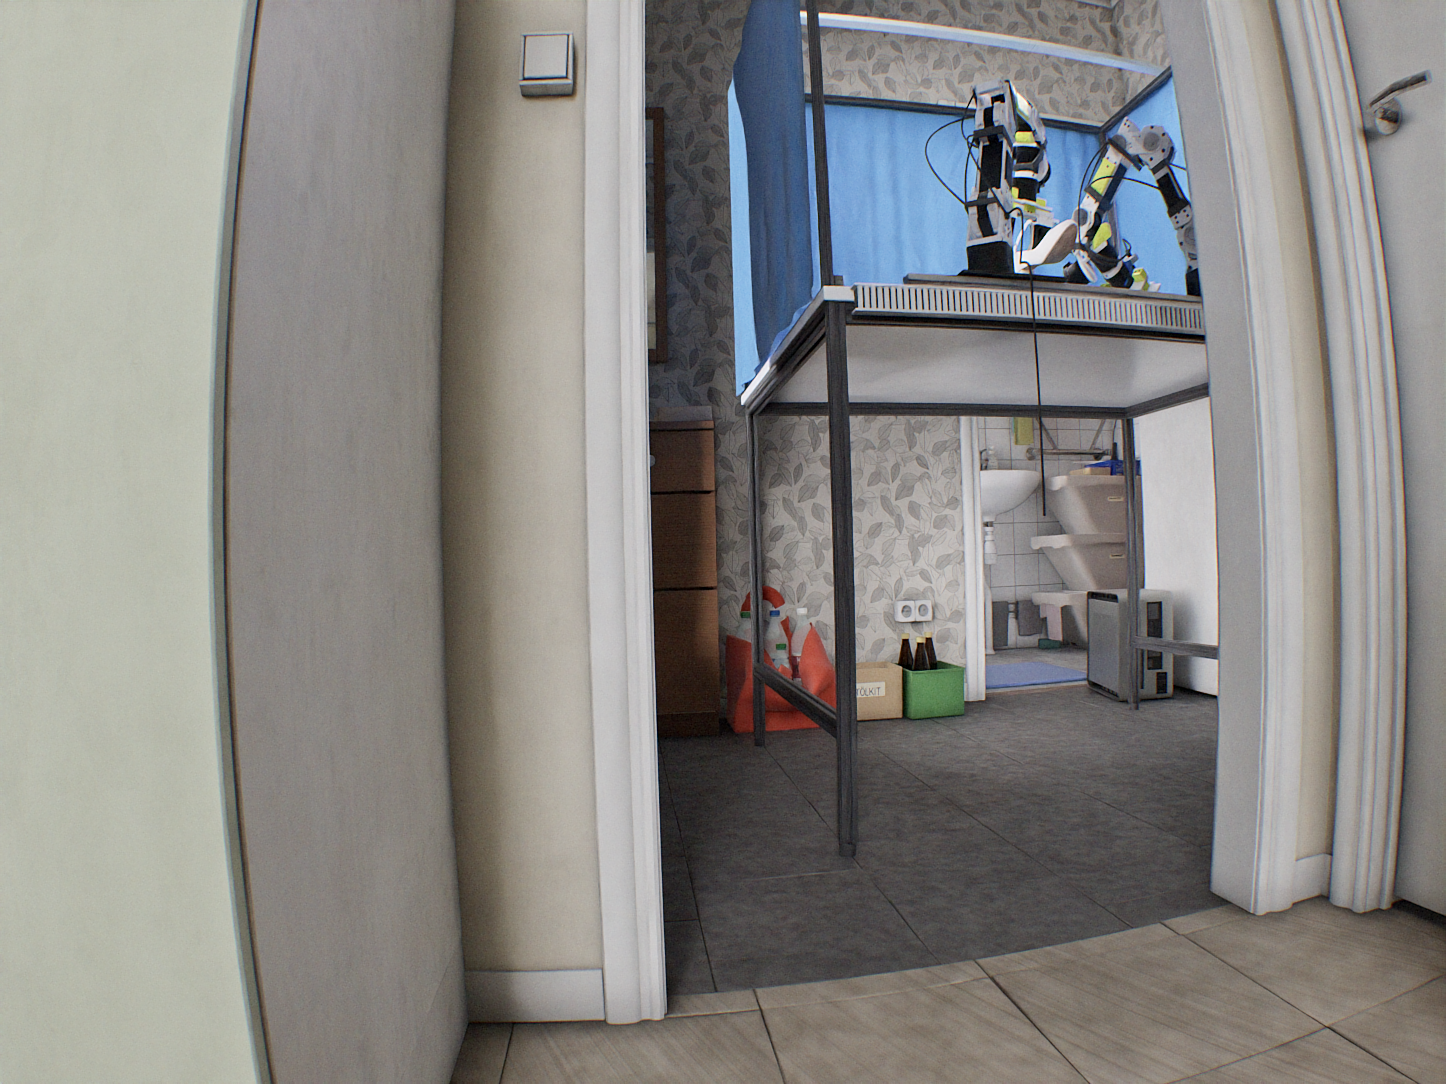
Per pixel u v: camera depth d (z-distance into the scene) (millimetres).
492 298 973
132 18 381
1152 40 3005
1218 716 1188
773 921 1258
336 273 576
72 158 377
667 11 3032
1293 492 1076
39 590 373
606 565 965
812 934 1204
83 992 370
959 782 1993
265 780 436
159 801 380
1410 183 943
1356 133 1006
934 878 1392
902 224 2663
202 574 385
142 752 379
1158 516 3130
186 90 385
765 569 3039
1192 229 1735
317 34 502
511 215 976
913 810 1797
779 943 1179
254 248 429
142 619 380
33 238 374
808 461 3063
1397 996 776
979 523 3120
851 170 2644
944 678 2829
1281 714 1077
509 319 975
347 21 562
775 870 1479
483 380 970
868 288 1511
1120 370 2120
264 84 424
